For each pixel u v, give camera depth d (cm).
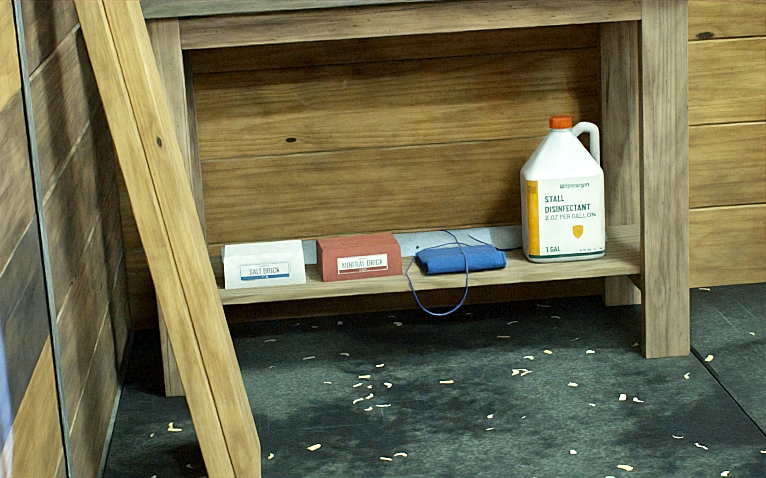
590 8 292.6
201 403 252.0
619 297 346.2
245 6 284.4
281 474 265.4
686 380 298.8
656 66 296.5
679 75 297.4
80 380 257.5
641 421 279.8
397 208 348.0
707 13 342.5
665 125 299.6
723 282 358.9
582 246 314.4
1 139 201.8
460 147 345.7
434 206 348.6
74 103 277.5
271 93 339.1
